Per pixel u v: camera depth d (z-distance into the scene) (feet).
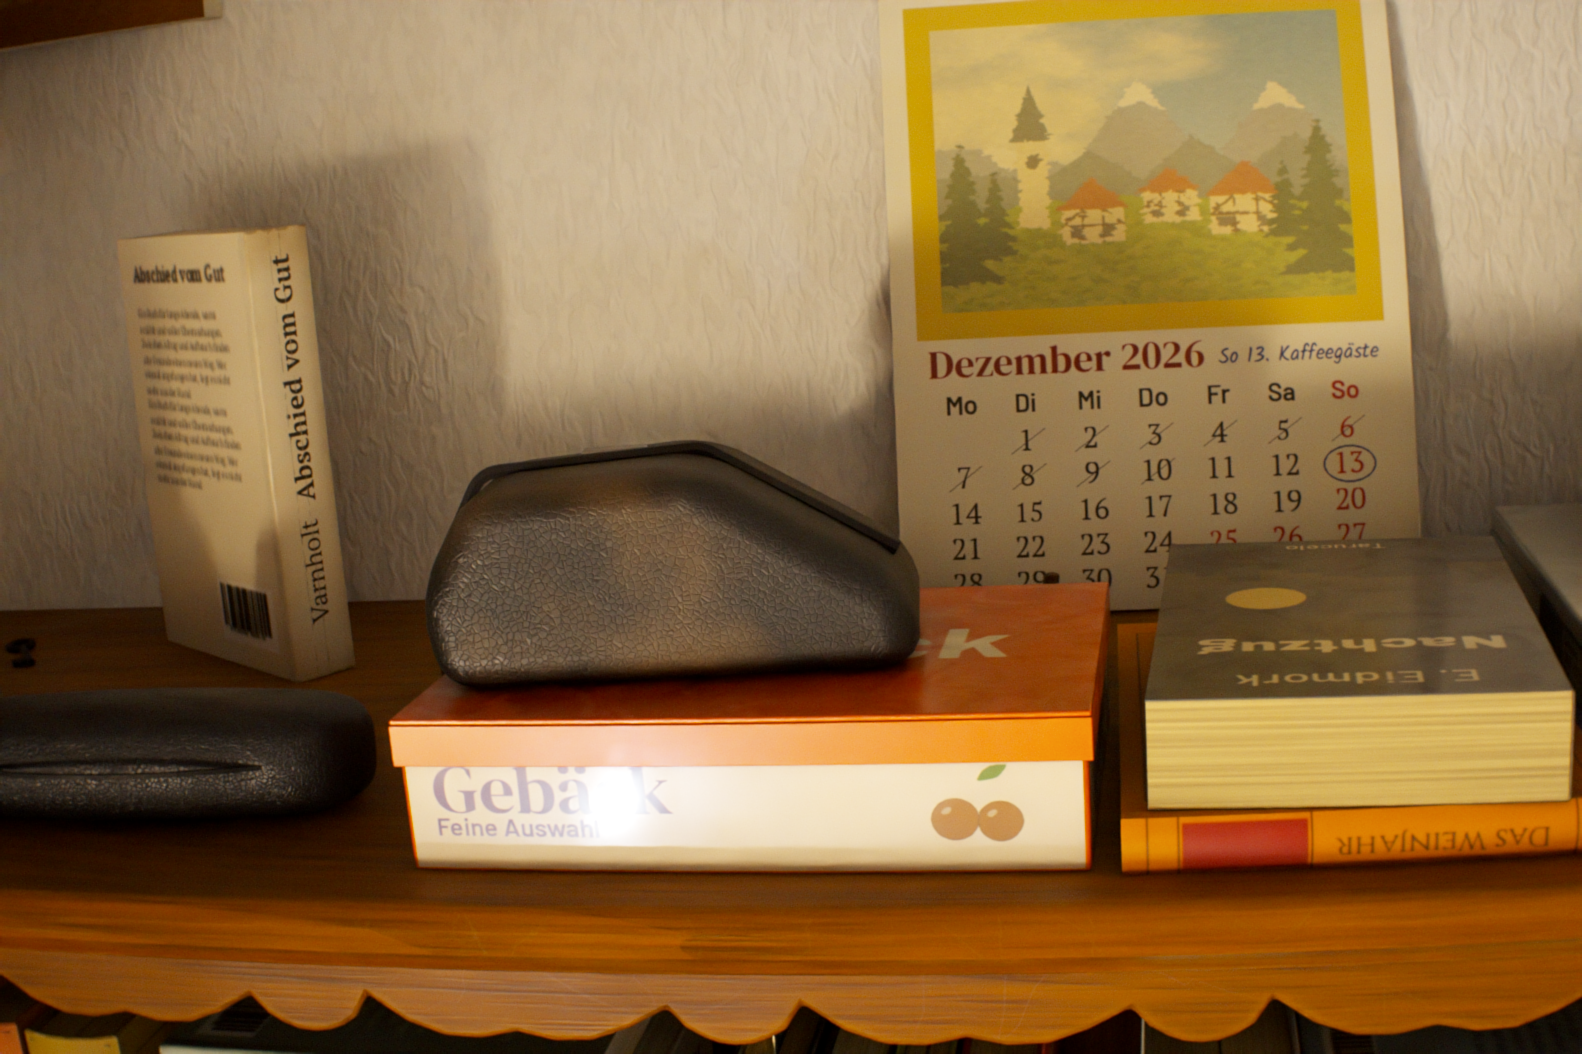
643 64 2.745
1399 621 1.864
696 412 2.838
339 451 2.946
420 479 2.932
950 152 2.622
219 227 2.905
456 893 1.789
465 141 2.812
